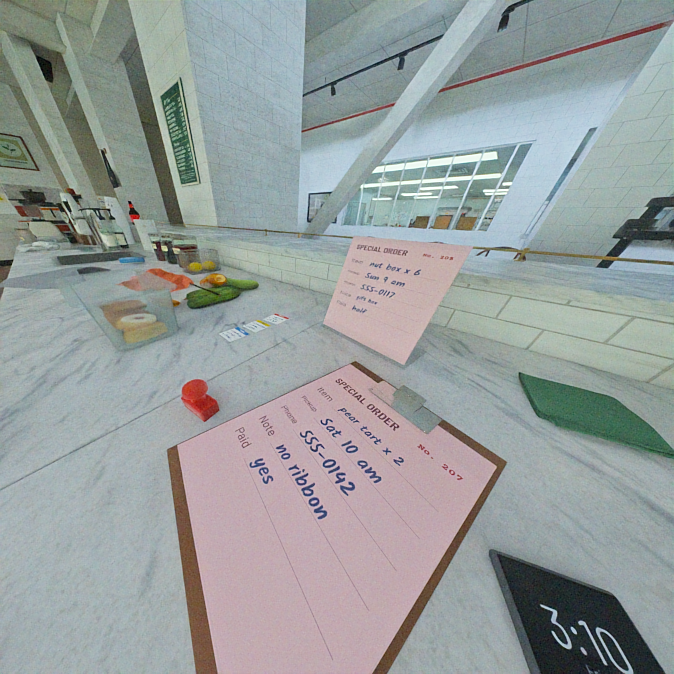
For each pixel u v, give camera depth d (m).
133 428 0.268
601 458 0.247
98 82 2.432
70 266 1.068
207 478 0.211
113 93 2.542
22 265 1.064
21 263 1.104
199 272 0.977
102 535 0.178
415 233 4.095
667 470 0.236
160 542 0.175
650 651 0.132
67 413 0.286
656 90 1.221
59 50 2.335
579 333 0.400
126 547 0.172
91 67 2.357
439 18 2.069
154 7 1.262
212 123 1.454
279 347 0.443
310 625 0.136
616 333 0.371
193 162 1.613
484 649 0.135
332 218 3.099
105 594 0.151
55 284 0.793
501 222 3.277
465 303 0.501
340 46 2.129
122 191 3.016
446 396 0.329
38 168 3.821
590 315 0.382
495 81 2.789
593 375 0.384
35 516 0.189
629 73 2.224
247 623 0.136
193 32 1.211
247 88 1.519
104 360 0.391
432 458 0.233
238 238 1.089
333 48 2.252
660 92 1.216
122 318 0.440
